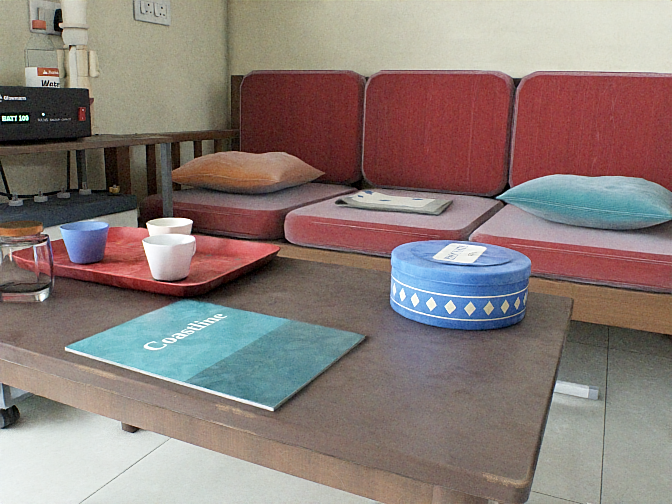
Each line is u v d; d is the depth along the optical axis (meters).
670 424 1.360
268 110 2.223
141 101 2.033
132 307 0.809
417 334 0.739
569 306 0.857
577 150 1.808
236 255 1.088
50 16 1.654
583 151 1.802
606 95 1.743
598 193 1.394
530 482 0.453
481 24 2.008
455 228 1.479
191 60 2.243
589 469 1.184
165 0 2.063
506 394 0.587
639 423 1.363
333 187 2.116
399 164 2.053
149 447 1.228
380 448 0.491
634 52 1.834
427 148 2.003
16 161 1.625
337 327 0.756
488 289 0.745
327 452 0.513
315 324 0.764
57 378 0.712
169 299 0.846
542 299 0.886
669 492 1.110
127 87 1.966
